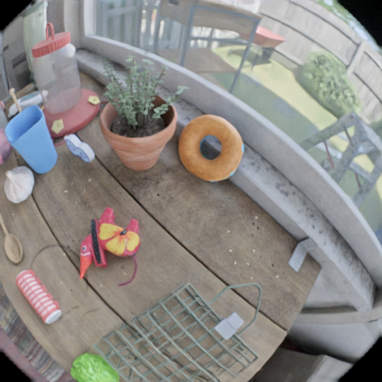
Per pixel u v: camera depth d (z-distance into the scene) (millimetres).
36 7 126
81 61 393
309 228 255
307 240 254
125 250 206
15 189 200
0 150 213
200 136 270
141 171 289
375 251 201
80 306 185
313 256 268
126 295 205
